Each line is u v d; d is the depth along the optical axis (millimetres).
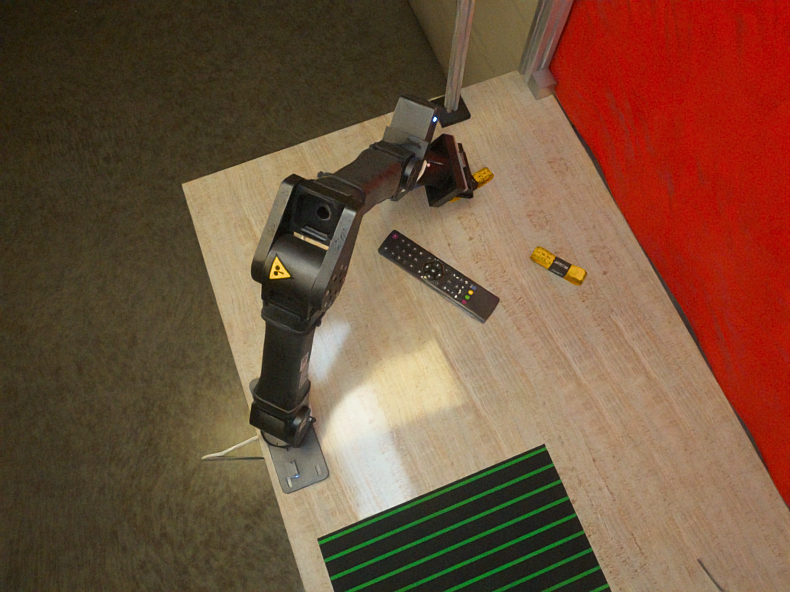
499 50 1430
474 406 854
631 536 793
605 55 841
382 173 654
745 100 619
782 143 595
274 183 979
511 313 899
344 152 996
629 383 861
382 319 899
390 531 797
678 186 783
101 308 1684
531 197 963
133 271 1720
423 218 954
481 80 1621
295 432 717
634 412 847
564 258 927
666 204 825
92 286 1707
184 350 1640
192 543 1476
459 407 854
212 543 1475
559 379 865
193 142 1861
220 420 1575
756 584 771
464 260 929
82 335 1659
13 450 1557
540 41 926
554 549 786
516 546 788
